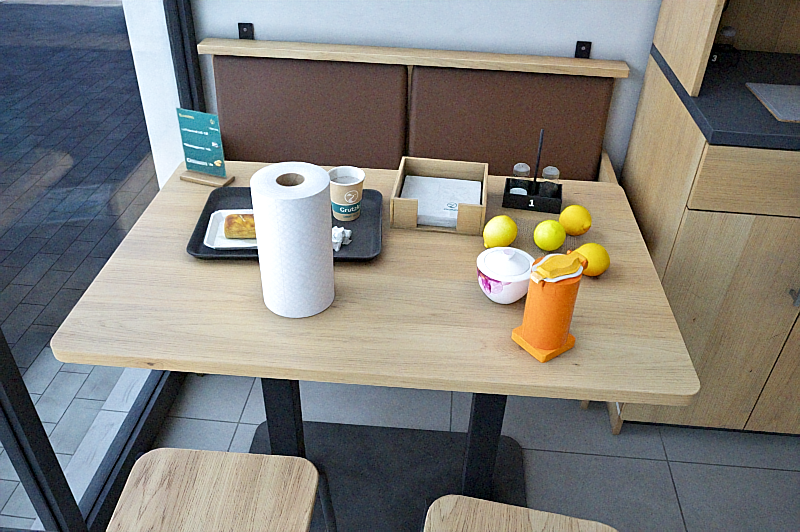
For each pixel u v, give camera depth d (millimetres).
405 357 1072
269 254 1078
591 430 1921
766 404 1760
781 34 1741
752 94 1506
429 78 1868
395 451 1829
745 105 1450
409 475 1766
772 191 1404
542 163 1957
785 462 1841
